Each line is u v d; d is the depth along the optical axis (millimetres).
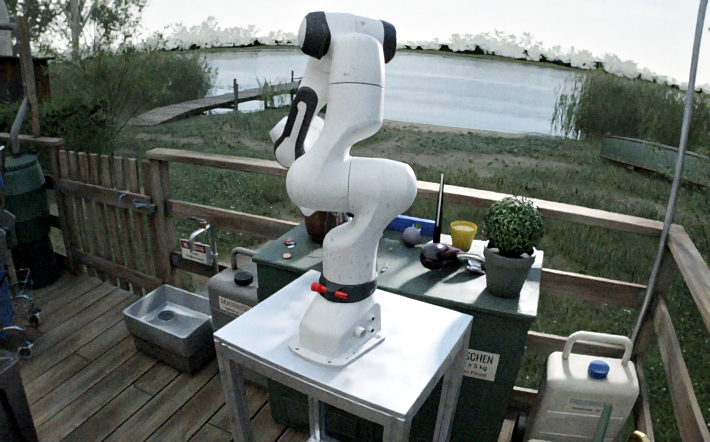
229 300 1819
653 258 4295
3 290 1896
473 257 1429
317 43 930
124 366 1963
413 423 1492
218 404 1826
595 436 1069
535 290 1344
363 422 1569
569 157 9399
